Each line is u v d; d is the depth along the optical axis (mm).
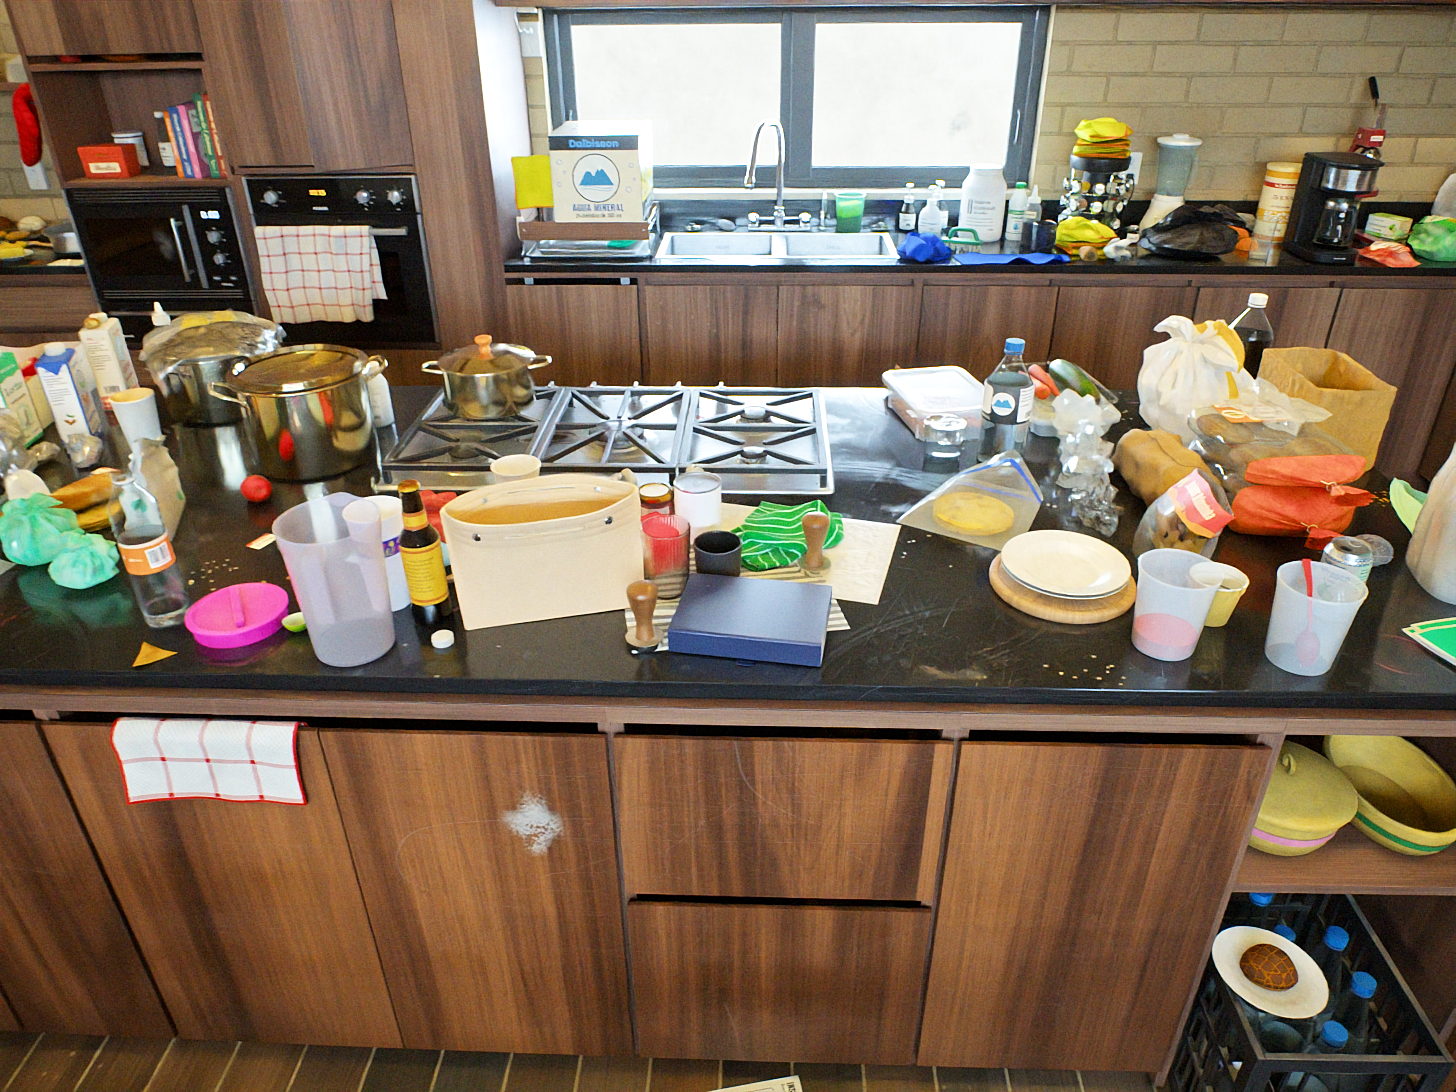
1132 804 1472
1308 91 3696
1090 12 3604
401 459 1977
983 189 3631
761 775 1473
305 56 3088
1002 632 1522
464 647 1501
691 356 3644
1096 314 3507
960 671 1438
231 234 3472
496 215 3423
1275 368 2086
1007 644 1495
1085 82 3716
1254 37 3616
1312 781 1634
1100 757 1431
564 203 3450
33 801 1564
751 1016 1748
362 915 1661
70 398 2112
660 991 1725
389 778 1507
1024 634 1517
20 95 3341
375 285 3510
